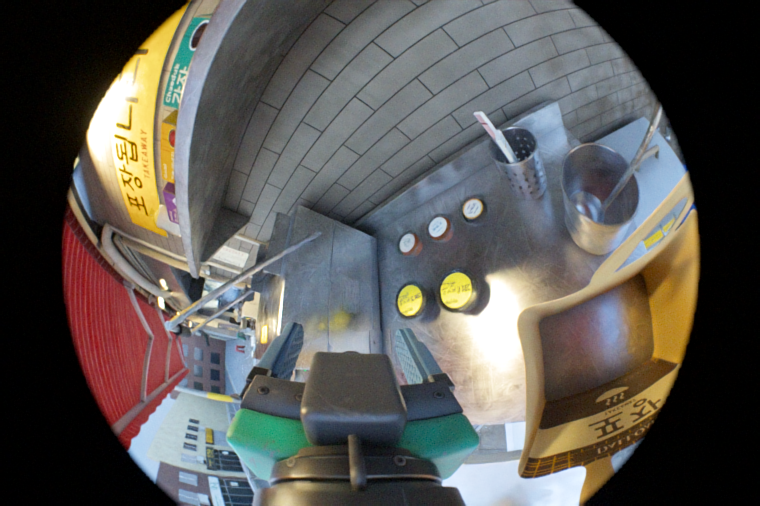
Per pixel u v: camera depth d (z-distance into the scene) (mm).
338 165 512
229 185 508
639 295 129
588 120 265
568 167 220
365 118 392
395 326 549
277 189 563
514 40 168
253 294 1128
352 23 185
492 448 718
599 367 160
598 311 199
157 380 1288
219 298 4273
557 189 308
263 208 630
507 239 385
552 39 115
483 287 400
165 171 208
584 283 236
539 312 199
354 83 311
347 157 490
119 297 794
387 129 421
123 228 491
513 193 383
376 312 592
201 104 109
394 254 638
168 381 1698
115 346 482
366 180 568
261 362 78
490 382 317
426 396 63
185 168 164
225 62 90
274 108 332
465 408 329
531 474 63
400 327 536
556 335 254
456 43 216
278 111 342
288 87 294
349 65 272
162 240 692
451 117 384
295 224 506
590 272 230
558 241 295
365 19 179
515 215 381
